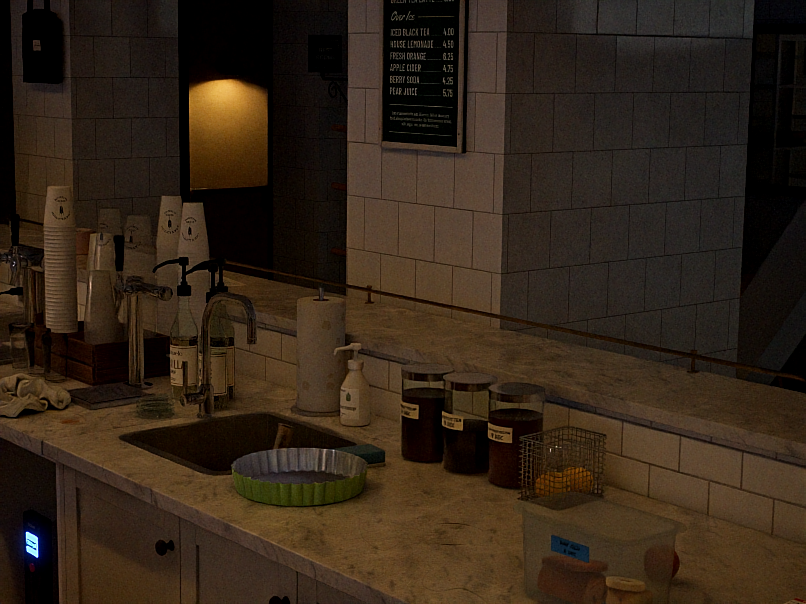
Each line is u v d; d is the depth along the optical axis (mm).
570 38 3944
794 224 5303
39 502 3892
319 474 3150
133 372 3950
